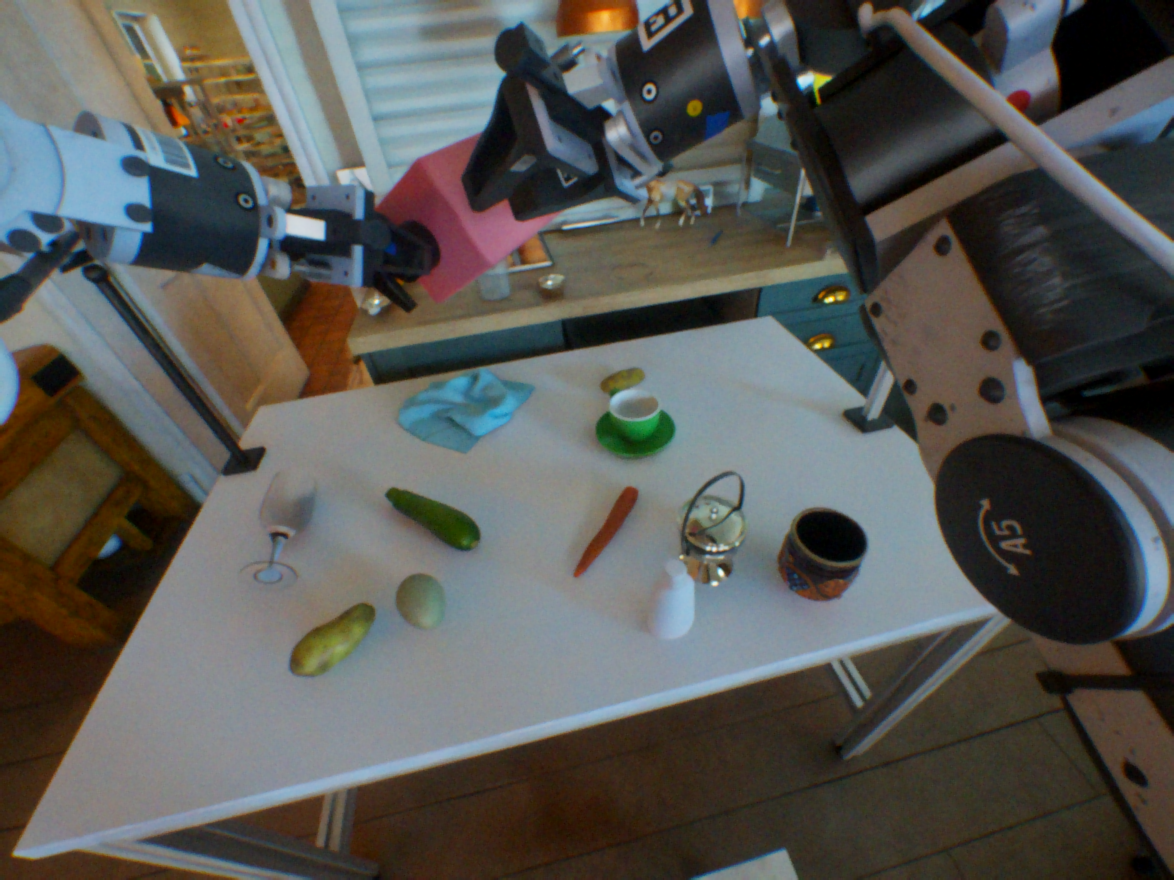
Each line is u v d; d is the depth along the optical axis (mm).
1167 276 106
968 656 717
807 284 1181
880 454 752
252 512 764
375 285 292
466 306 1066
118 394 1565
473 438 861
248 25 1063
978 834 977
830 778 1075
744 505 695
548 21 1156
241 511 768
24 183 146
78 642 1394
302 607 622
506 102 195
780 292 1189
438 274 334
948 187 135
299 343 3012
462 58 1161
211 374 1840
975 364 125
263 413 985
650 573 620
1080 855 936
